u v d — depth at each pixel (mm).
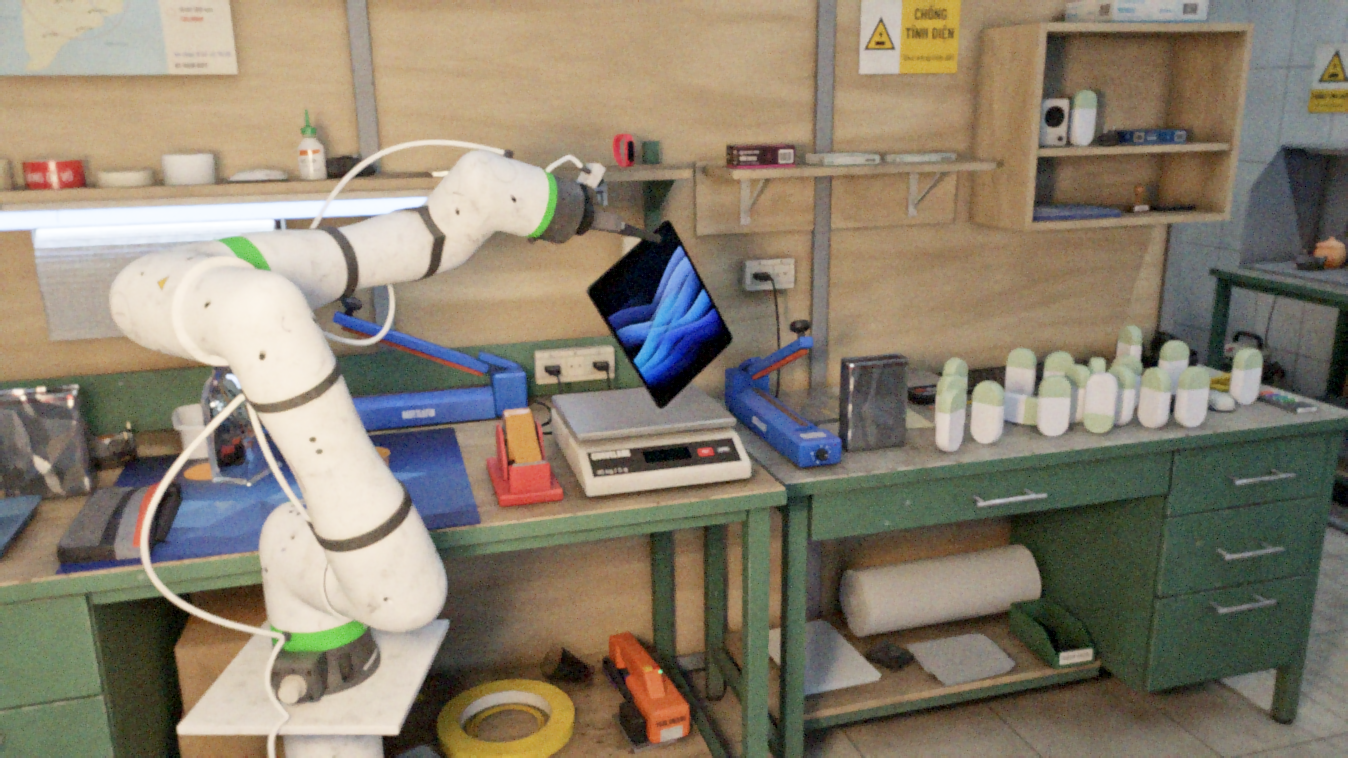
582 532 1764
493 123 2271
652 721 2212
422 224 1496
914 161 2410
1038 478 2169
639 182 2393
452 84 2227
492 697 2389
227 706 1428
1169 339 2769
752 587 1878
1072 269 2775
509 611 2572
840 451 2062
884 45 2469
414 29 2180
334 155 2198
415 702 2411
